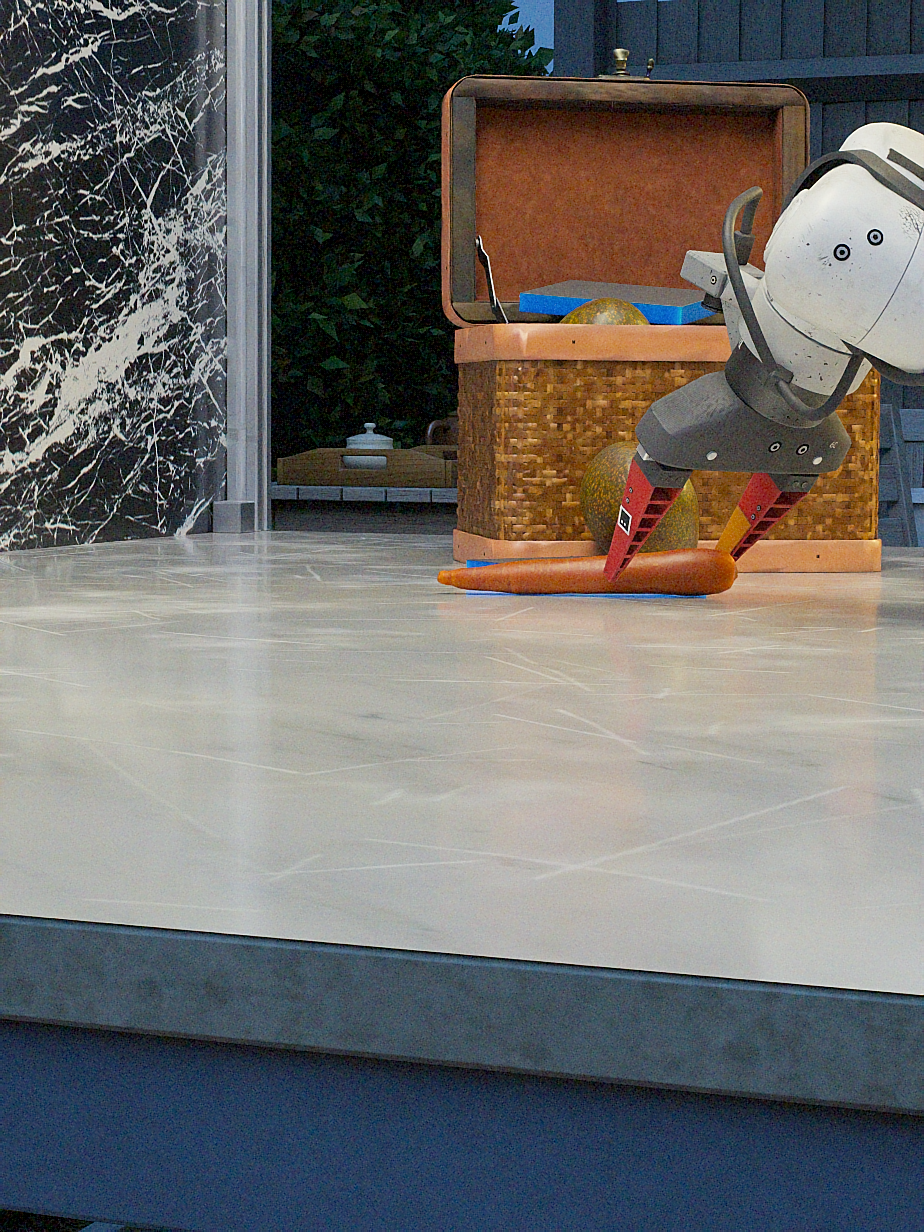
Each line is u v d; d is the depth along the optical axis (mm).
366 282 5337
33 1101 567
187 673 1057
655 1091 514
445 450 4664
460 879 599
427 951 521
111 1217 562
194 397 2206
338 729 876
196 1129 553
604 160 1913
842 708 948
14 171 1925
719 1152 510
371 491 4180
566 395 1706
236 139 2241
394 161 5552
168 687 1004
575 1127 521
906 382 1296
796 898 578
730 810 705
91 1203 564
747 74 5953
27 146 1941
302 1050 533
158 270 2138
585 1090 520
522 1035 513
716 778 766
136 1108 558
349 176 5480
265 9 2243
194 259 2197
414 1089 534
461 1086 530
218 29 2224
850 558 1747
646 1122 516
